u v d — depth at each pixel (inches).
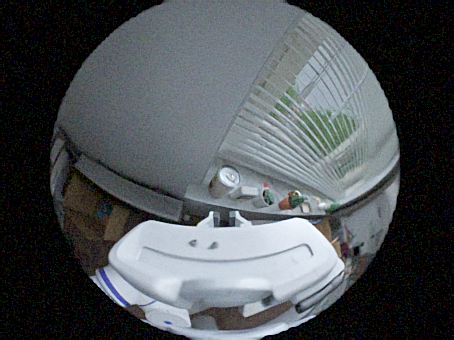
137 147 7.93
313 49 2.69
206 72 3.36
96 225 11.86
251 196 12.07
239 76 3.44
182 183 13.41
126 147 8.02
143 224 2.85
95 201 16.98
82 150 9.63
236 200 13.53
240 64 2.97
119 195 11.59
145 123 5.71
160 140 7.09
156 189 18.30
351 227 42.01
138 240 2.01
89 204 13.40
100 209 17.81
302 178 13.75
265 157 11.24
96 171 10.26
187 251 2.14
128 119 5.25
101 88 2.37
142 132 6.39
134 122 5.55
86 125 4.49
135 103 4.32
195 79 3.63
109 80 2.27
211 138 6.68
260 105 9.20
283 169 13.30
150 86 3.63
